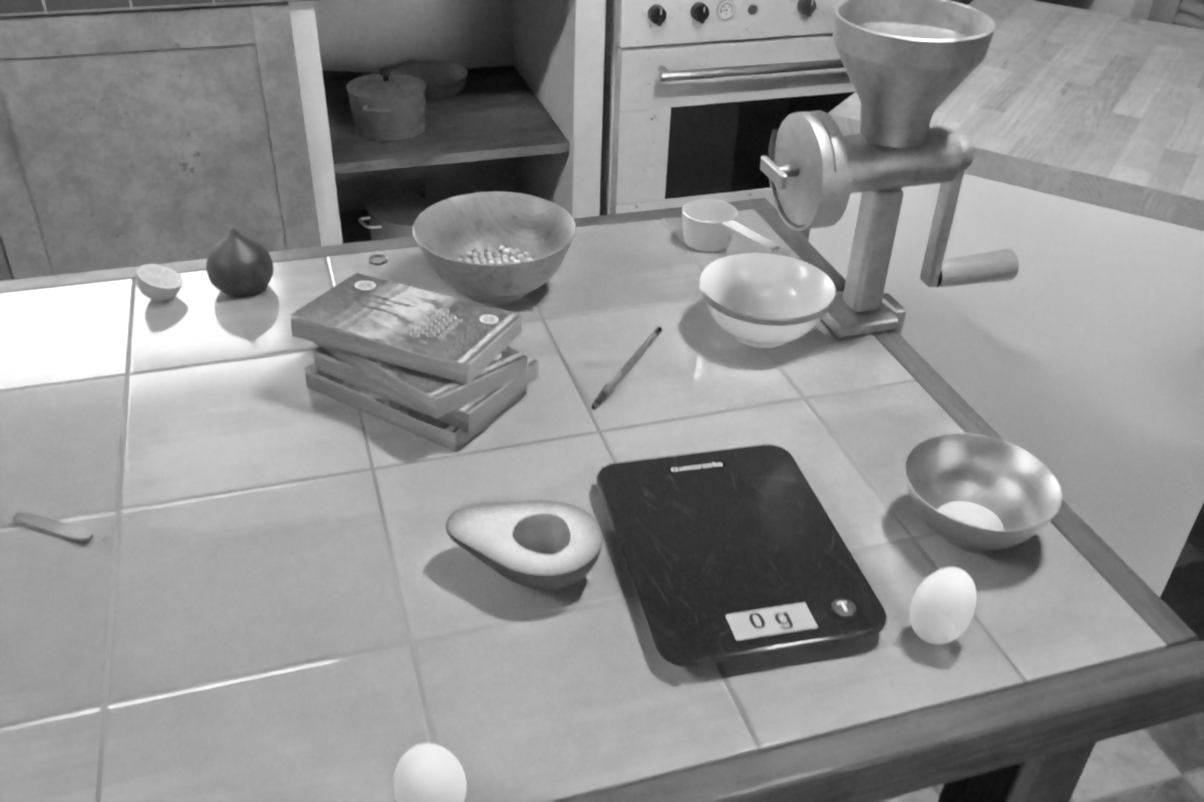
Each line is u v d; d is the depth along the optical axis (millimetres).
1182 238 1334
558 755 694
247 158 2334
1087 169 1364
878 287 1113
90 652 750
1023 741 741
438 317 979
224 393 1003
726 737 709
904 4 1026
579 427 977
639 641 774
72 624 770
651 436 970
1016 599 819
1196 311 1367
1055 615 807
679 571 807
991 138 1439
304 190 2403
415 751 622
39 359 1038
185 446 938
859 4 1015
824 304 1094
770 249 1186
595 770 686
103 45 2119
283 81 2259
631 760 692
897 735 714
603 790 677
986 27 974
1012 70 1668
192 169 2312
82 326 1088
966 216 1464
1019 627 796
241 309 1124
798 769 691
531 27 2768
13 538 839
